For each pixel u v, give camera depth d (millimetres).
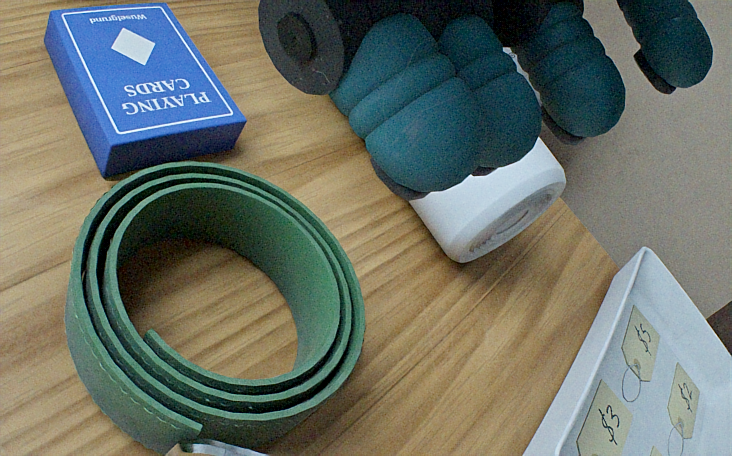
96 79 208
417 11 61
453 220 249
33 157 194
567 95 75
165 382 146
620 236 908
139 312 183
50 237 180
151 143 209
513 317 283
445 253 273
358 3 55
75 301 140
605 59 74
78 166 204
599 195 909
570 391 239
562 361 282
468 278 283
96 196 201
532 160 241
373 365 221
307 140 283
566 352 289
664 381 319
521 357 268
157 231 193
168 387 147
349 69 57
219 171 198
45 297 167
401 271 261
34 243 175
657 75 75
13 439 135
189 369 147
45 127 205
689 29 68
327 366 171
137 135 203
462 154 58
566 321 305
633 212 879
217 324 197
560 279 327
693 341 342
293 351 206
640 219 875
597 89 73
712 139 749
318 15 54
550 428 220
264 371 195
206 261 210
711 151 757
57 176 196
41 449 138
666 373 326
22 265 168
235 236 211
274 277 216
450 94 57
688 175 795
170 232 200
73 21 221
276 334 207
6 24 224
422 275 267
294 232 200
